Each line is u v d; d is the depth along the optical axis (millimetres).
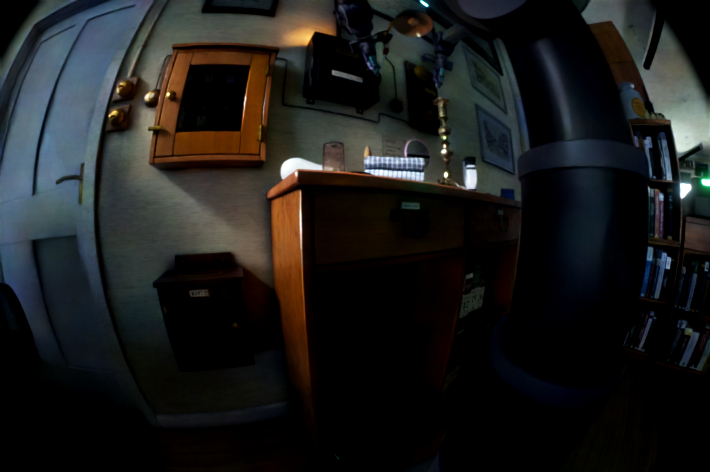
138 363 482
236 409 662
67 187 361
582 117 66
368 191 404
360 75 663
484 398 127
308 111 692
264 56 508
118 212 444
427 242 486
